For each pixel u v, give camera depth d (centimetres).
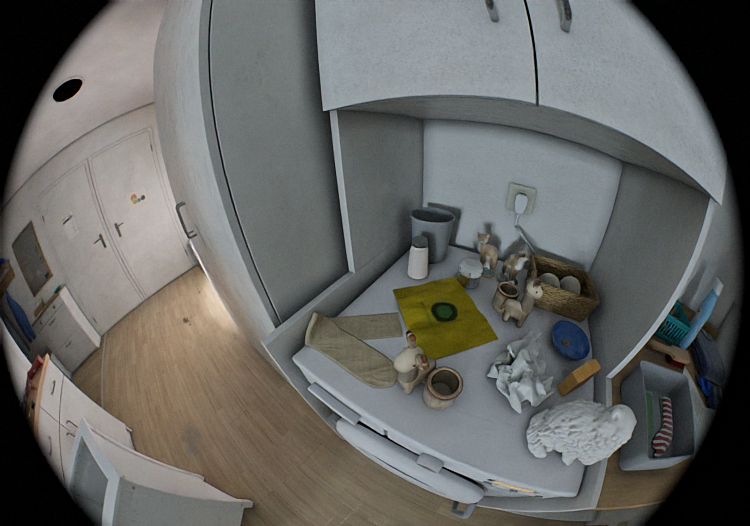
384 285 54.6
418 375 29.0
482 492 26.3
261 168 27.9
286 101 25.9
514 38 9.8
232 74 17.1
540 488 12.8
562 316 38.8
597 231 37.2
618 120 7.5
